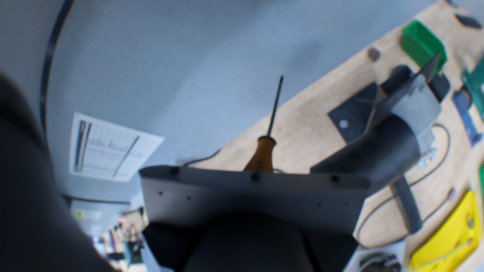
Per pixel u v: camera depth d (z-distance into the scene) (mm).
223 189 58
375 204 243
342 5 169
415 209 155
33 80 67
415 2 109
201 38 178
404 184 182
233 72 244
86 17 85
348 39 236
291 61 258
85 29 97
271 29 194
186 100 261
